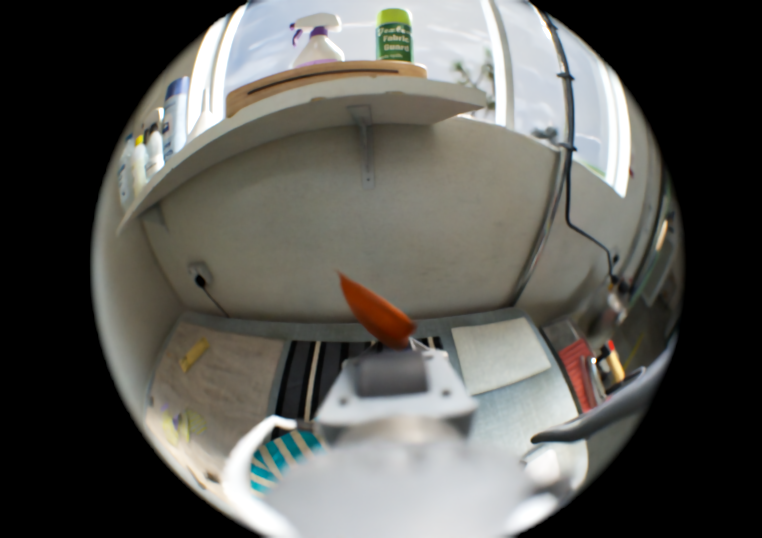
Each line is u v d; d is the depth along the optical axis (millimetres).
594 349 394
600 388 176
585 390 231
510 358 375
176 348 311
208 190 281
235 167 270
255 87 89
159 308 344
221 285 461
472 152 299
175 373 236
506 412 265
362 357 102
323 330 480
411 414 62
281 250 407
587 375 253
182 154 89
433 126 270
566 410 204
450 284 508
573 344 377
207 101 100
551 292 598
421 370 88
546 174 313
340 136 274
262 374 346
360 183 333
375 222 385
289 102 98
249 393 294
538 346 384
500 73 229
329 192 338
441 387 85
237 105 93
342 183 329
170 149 111
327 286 484
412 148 297
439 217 385
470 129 270
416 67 114
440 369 106
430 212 378
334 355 417
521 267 492
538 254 422
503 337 431
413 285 500
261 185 307
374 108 154
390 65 110
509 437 213
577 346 370
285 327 479
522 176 324
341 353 422
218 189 288
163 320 357
